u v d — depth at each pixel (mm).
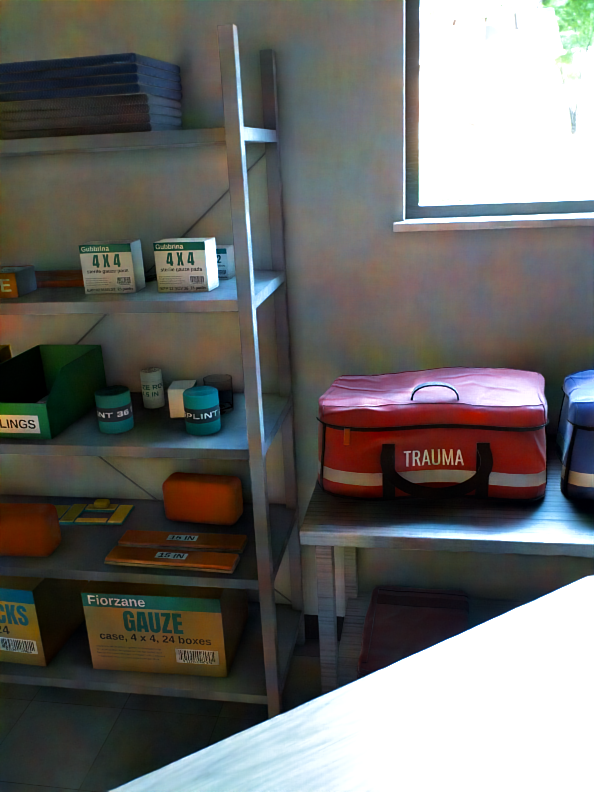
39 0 1994
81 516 2352
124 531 2243
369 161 1985
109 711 2239
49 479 2492
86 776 2006
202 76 1986
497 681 1225
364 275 2087
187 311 1737
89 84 1671
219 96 1996
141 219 2144
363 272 2085
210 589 2115
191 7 1935
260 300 1795
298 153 2009
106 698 2293
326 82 1939
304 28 1905
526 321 2052
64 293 1904
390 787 1032
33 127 1723
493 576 2328
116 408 1954
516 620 1378
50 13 2000
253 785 1047
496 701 1181
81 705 2269
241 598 2327
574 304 2016
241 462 2348
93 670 2211
